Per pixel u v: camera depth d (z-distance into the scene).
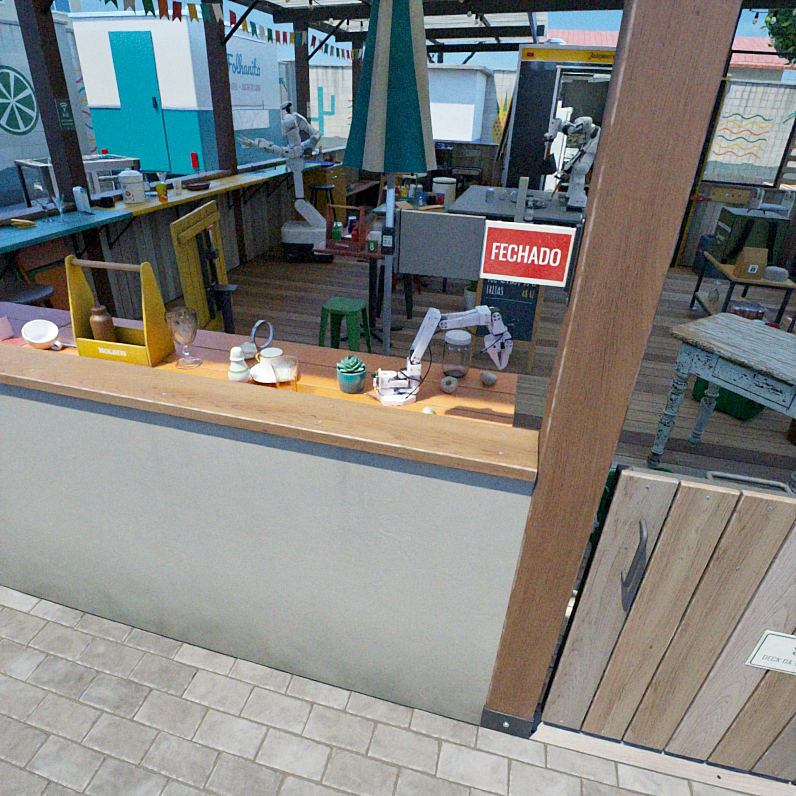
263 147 5.289
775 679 1.246
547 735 1.562
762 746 1.369
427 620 1.424
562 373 0.979
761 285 4.089
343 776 1.449
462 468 1.129
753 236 4.325
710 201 5.930
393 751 1.512
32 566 1.845
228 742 1.514
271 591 1.542
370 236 3.713
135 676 1.676
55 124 3.308
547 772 1.472
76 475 1.522
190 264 2.721
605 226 0.841
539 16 7.231
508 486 1.145
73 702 1.593
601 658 1.361
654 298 0.874
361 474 1.236
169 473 1.410
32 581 1.898
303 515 1.352
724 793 1.427
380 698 1.664
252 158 9.504
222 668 1.718
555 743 1.542
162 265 4.538
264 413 1.240
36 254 3.242
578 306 0.913
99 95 7.812
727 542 1.099
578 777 1.466
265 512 1.384
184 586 1.648
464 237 0.998
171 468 1.398
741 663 1.249
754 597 1.152
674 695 1.359
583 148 4.982
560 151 6.791
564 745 1.537
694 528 1.104
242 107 8.873
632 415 3.248
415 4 2.082
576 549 1.167
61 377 1.360
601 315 0.910
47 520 1.677
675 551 1.144
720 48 0.696
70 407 1.389
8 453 1.561
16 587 1.955
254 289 5.107
